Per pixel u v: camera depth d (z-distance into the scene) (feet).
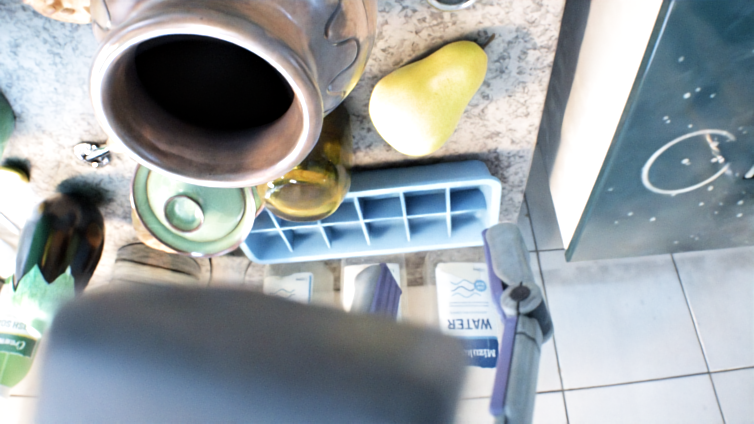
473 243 1.743
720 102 0.968
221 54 1.046
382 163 1.555
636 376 1.904
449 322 1.769
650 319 2.032
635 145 1.087
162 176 1.259
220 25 0.563
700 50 0.858
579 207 1.414
